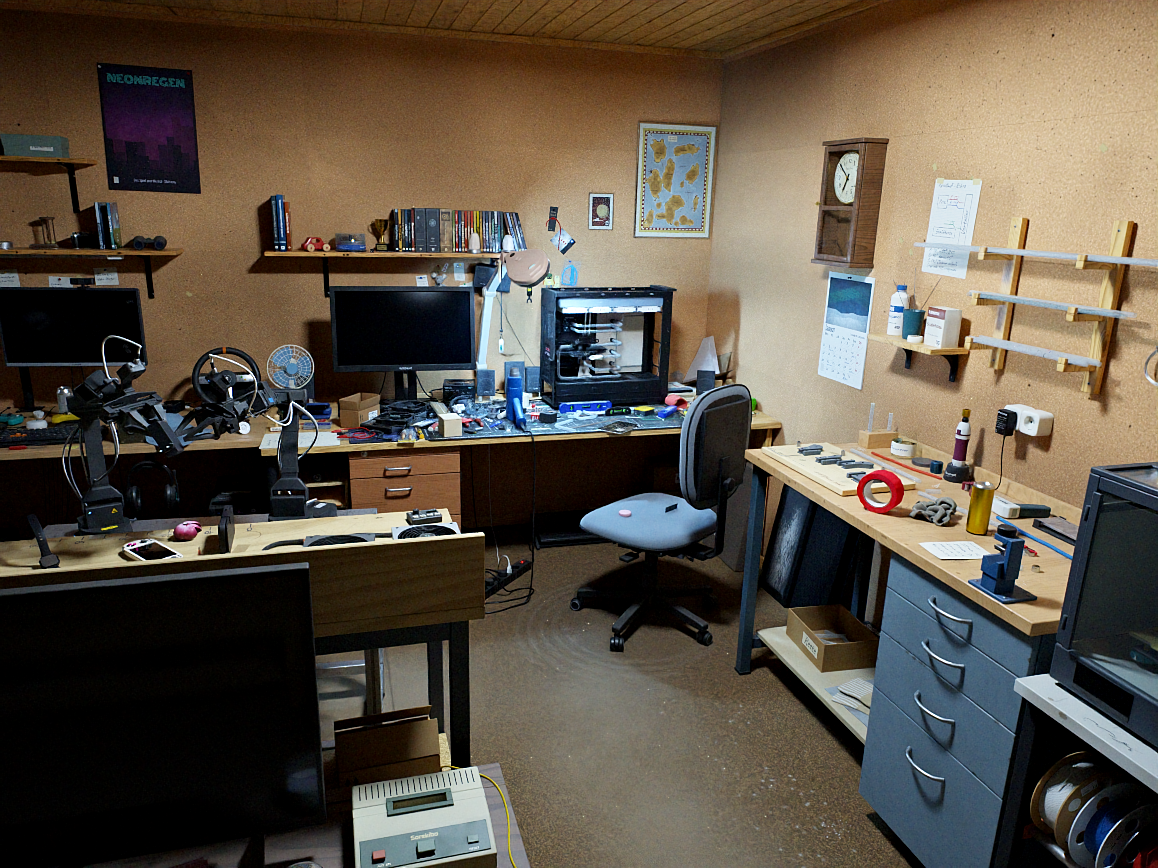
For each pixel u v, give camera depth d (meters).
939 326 2.615
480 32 3.762
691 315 4.452
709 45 3.935
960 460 2.584
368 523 2.174
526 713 2.824
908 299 2.817
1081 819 1.640
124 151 3.524
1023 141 2.388
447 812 1.575
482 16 3.451
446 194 3.936
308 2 3.276
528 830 2.298
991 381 2.554
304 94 3.657
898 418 2.988
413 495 3.407
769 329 3.839
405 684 2.974
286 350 3.627
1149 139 2.024
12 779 1.362
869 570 3.125
